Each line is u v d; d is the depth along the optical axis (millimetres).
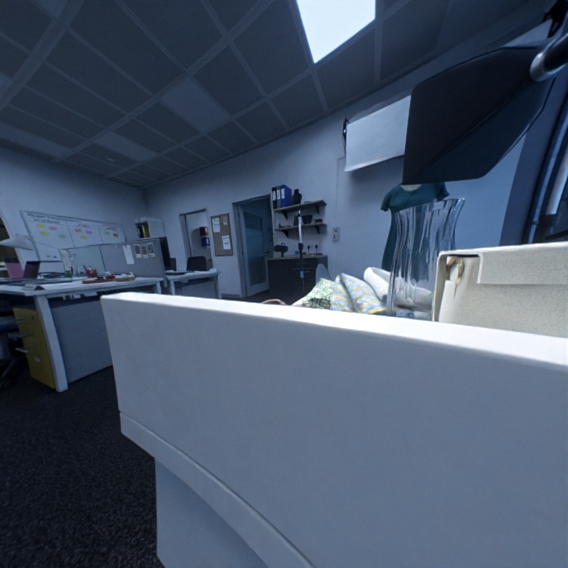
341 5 1669
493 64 1091
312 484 91
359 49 1947
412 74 2226
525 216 2002
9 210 3534
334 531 89
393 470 72
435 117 1258
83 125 2868
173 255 4922
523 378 52
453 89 1194
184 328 124
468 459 61
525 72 1045
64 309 1414
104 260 2365
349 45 1906
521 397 53
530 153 1947
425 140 1303
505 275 114
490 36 1989
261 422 102
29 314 1386
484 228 2121
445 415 61
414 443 67
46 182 3827
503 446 57
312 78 2146
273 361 91
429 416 63
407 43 1969
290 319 84
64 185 3982
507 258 113
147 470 842
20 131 3137
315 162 2818
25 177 3670
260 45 1851
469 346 57
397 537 76
